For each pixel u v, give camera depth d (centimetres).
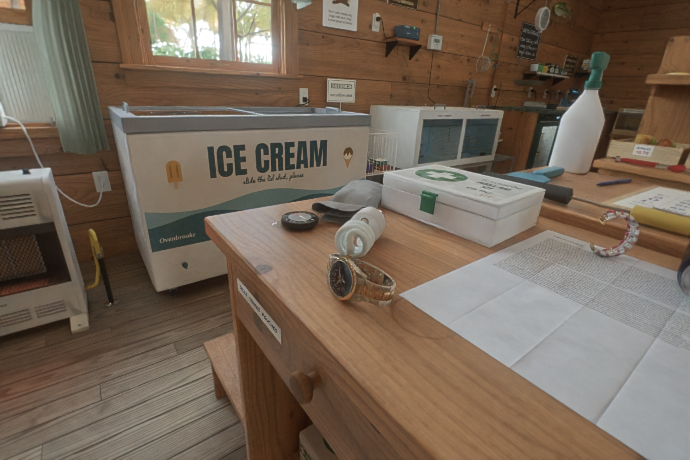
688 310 33.8
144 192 139.8
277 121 163.7
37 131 160.8
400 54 281.7
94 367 124.2
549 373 25.3
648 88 441.1
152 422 105.3
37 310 136.1
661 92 181.5
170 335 142.1
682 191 71.9
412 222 53.8
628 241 44.5
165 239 151.2
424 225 52.9
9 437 98.1
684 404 23.0
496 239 46.4
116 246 202.9
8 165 162.2
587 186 73.6
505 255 43.9
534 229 53.4
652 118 186.6
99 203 190.3
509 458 19.2
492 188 51.2
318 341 28.3
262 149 164.3
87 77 162.1
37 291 133.6
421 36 288.6
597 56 75.7
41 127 161.8
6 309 129.2
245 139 157.6
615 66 464.0
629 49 448.4
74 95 160.5
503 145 376.7
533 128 347.8
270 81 223.4
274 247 43.3
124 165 160.6
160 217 146.8
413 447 20.6
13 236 124.5
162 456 95.7
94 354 130.1
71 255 138.2
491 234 45.3
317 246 44.2
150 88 186.5
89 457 94.3
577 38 449.1
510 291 35.8
